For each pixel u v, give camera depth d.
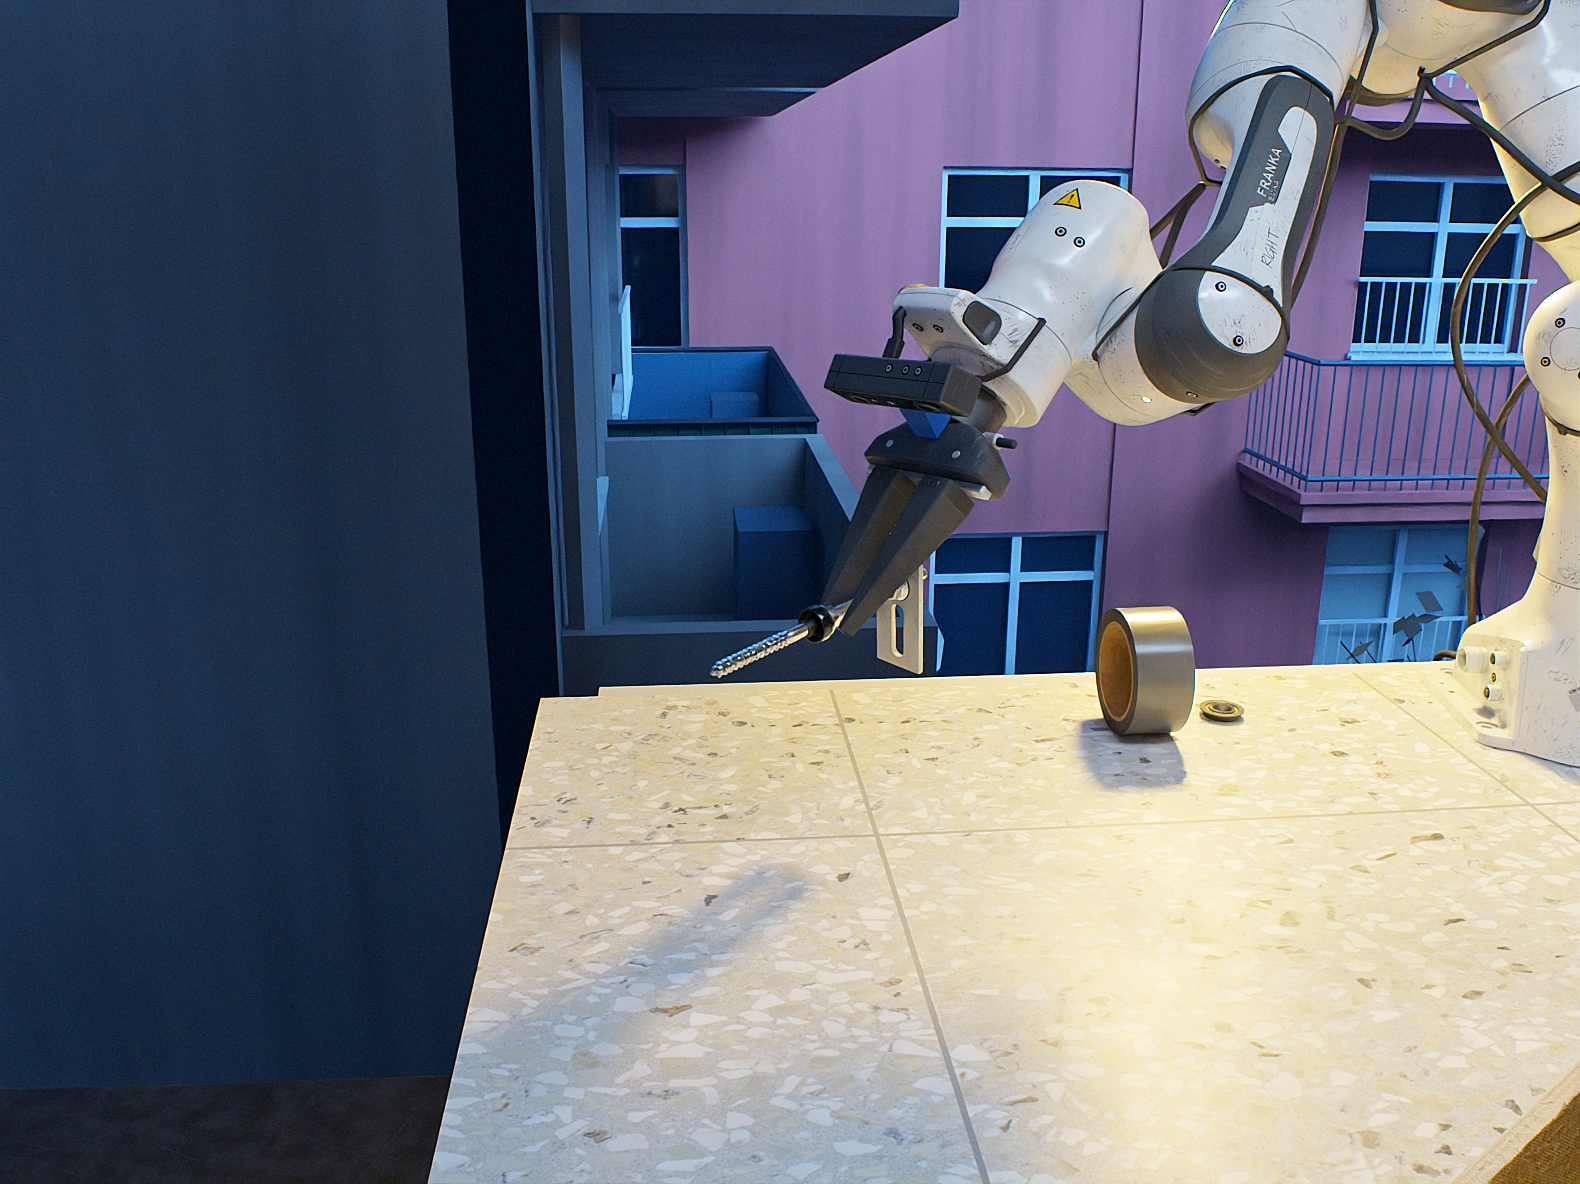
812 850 0.930
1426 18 0.993
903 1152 0.640
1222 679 1.244
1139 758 1.076
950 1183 0.619
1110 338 0.934
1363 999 0.757
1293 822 0.968
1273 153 0.904
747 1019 0.742
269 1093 1.947
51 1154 1.809
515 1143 0.644
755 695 1.206
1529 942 0.811
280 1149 1.832
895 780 1.037
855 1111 0.668
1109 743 1.104
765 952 0.807
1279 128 0.912
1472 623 1.261
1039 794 1.014
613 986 0.772
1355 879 0.888
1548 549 1.064
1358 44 1.008
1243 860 0.914
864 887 0.881
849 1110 0.669
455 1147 0.641
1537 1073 0.689
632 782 1.033
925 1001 0.759
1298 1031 0.729
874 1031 0.732
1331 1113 0.663
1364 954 0.801
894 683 1.243
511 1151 0.639
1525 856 0.915
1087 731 1.128
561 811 0.986
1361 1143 0.641
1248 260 0.870
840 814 0.982
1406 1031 0.727
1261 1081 0.688
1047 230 0.934
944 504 0.894
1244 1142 0.644
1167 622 1.085
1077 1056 0.710
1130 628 1.078
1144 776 1.044
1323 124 0.927
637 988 0.771
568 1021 0.740
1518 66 1.008
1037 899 0.866
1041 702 1.190
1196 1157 0.634
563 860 0.915
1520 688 1.077
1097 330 0.957
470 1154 0.636
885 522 0.936
